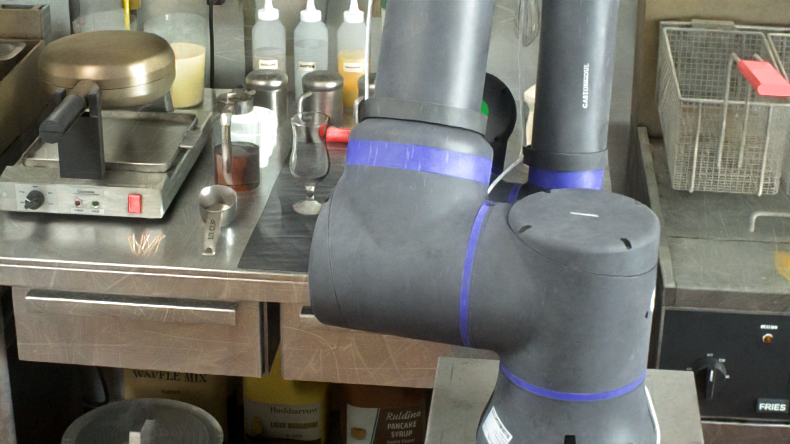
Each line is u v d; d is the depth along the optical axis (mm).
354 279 1527
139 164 2187
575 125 1620
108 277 2031
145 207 2130
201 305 2030
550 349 1477
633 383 1505
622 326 1462
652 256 1458
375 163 1530
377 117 1557
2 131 2463
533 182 1664
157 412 2453
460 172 1523
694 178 2122
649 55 2400
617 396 1496
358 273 1524
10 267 2050
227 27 2743
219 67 2778
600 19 1595
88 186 2131
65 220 2161
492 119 1691
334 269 1533
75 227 2137
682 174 2182
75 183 2137
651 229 1456
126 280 2028
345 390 2707
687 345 1924
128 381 2708
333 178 2292
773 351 1907
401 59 1548
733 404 1948
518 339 1493
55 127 1991
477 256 1485
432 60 1536
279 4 2692
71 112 2039
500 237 1488
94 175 2142
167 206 2157
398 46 1553
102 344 2101
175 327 2070
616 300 1446
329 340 2039
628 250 1428
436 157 1514
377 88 1577
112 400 2970
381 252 1516
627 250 1428
